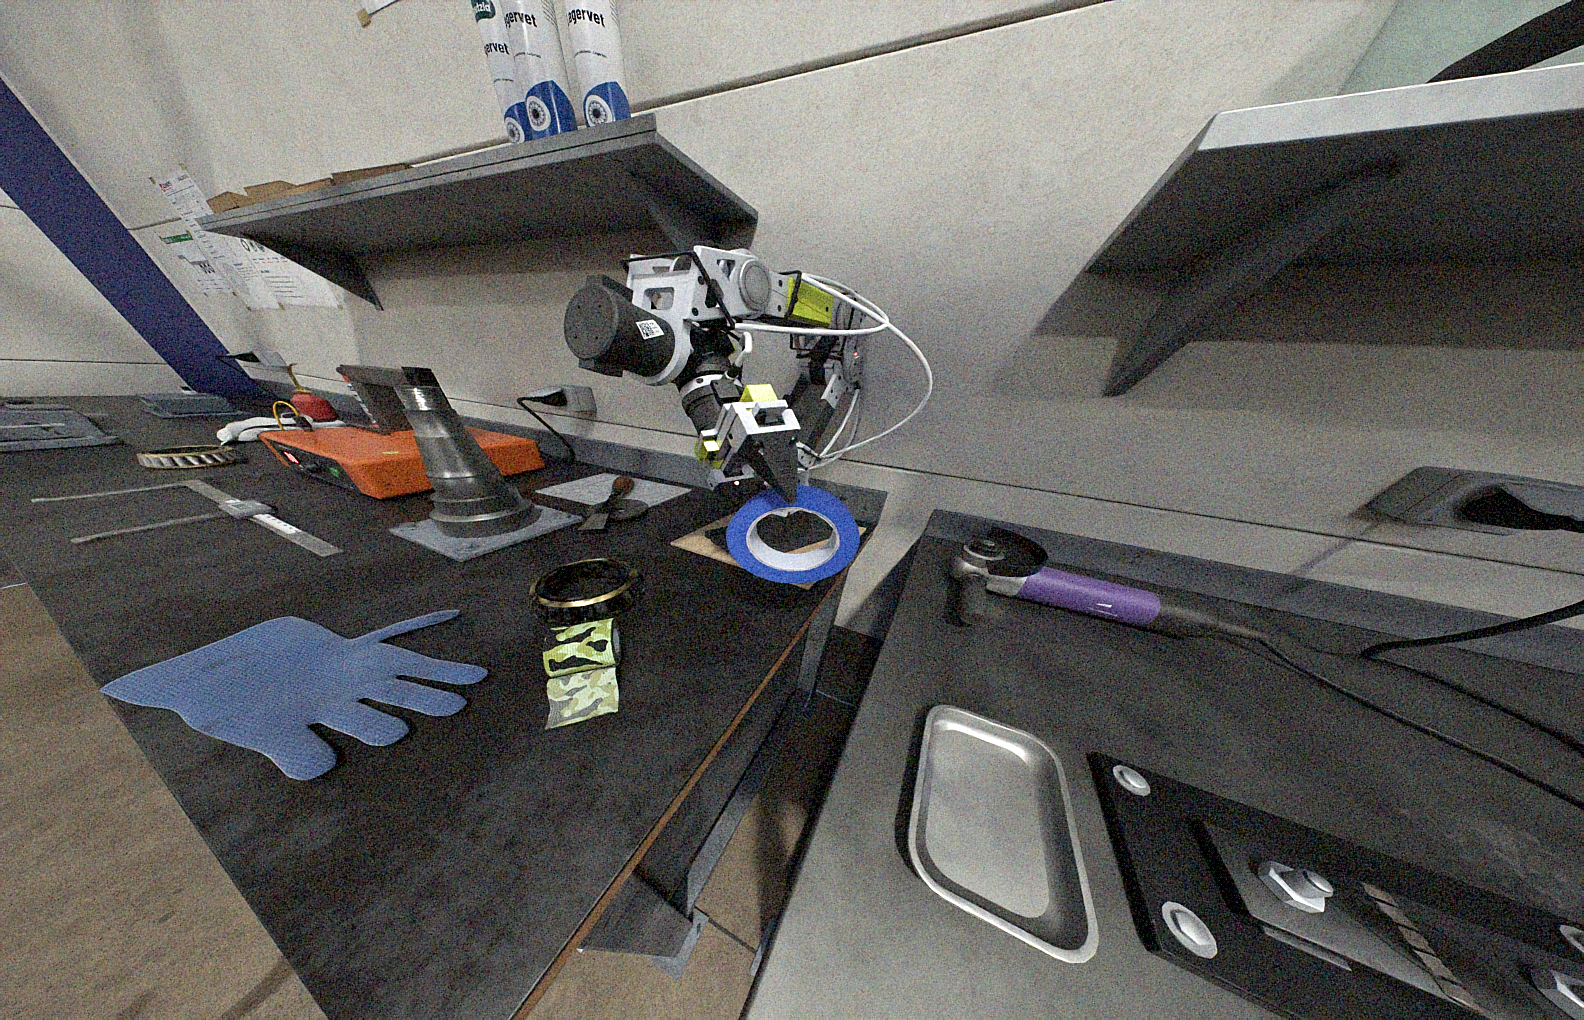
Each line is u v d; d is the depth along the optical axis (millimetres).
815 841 214
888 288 488
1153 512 507
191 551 449
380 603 384
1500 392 339
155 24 746
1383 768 284
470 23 514
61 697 974
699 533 582
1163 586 537
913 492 639
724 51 424
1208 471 458
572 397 786
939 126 389
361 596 392
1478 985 165
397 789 225
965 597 411
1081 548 556
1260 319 373
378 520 562
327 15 591
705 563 508
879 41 373
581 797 228
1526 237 259
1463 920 187
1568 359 316
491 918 176
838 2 370
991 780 252
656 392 748
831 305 385
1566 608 283
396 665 301
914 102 387
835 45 387
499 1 406
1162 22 306
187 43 739
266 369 1553
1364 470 403
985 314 461
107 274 1307
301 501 607
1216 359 401
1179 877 203
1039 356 463
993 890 197
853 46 382
